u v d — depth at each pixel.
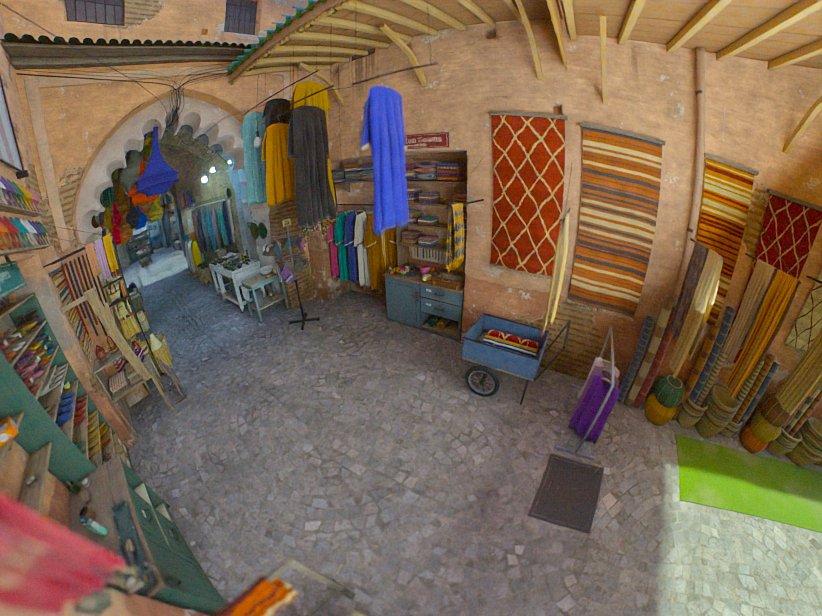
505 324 3.224
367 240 4.237
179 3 1.232
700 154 1.243
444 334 4.083
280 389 3.173
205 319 4.811
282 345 4.005
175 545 1.041
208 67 2.126
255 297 4.363
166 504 1.504
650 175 1.742
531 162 2.429
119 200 2.698
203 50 1.817
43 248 1.015
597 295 2.603
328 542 1.610
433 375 3.387
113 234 2.379
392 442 2.538
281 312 4.943
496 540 1.588
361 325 4.466
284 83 3.271
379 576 1.380
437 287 3.737
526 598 1.100
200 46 1.719
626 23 0.840
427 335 4.158
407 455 2.399
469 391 3.113
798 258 0.833
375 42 2.299
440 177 3.405
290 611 1.032
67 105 0.902
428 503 1.954
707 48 0.698
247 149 2.979
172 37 1.464
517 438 2.471
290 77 3.316
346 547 1.586
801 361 0.792
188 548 1.191
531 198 2.611
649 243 2.030
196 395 2.947
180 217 9.405
